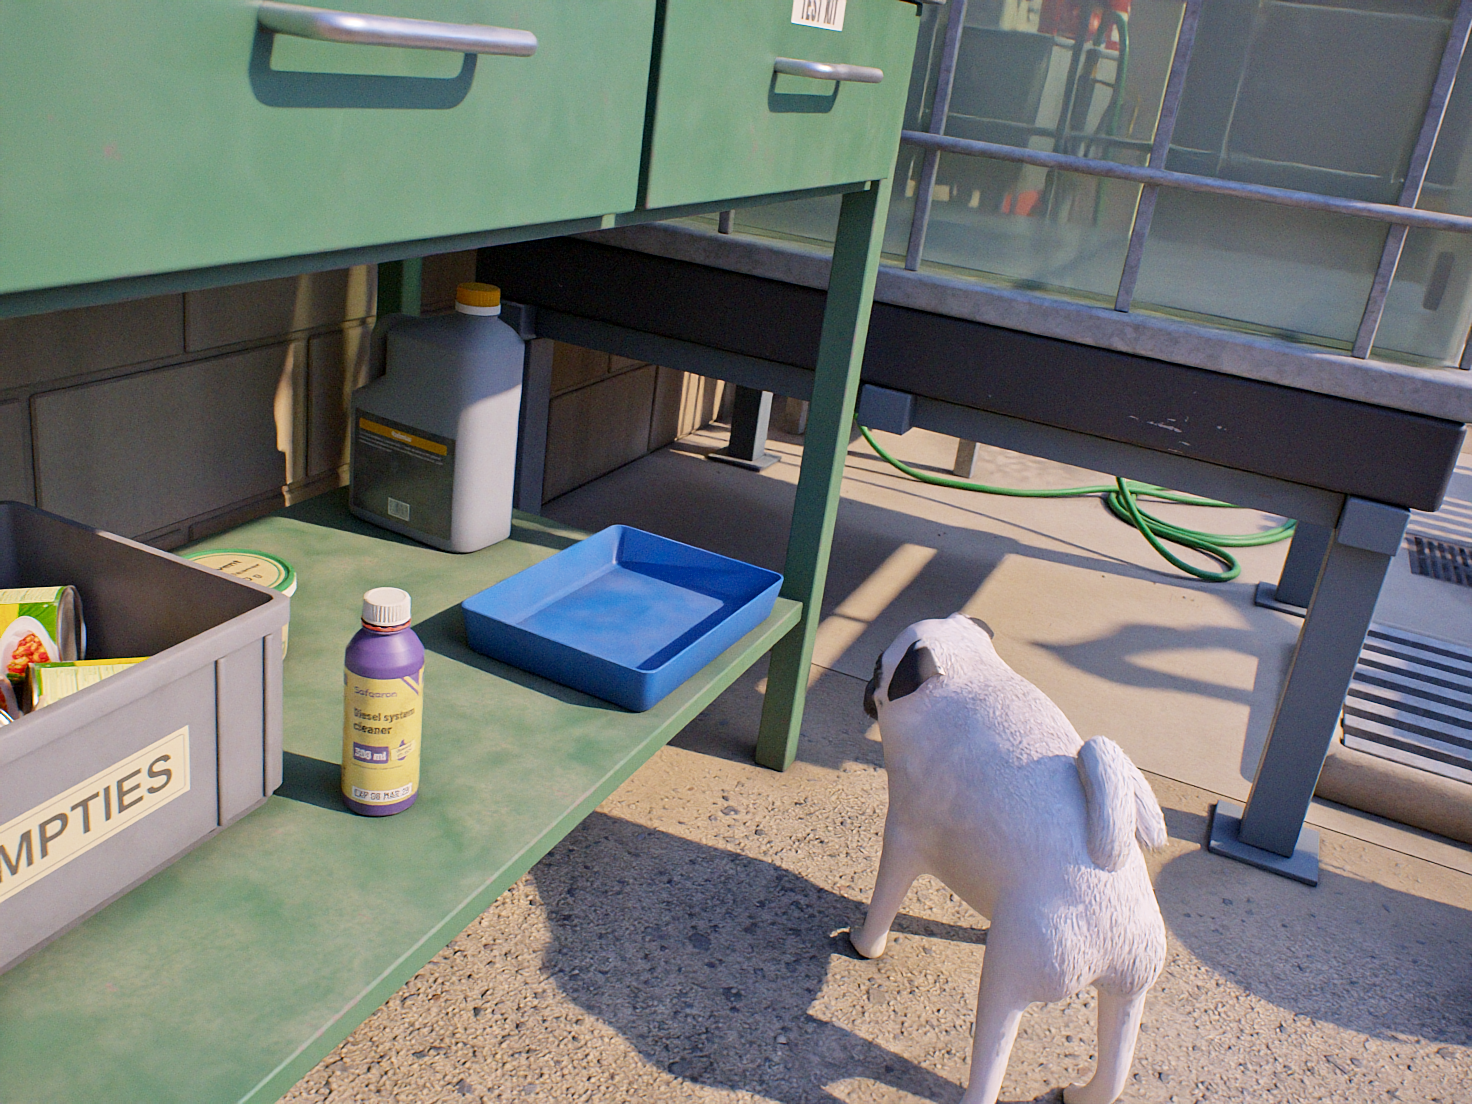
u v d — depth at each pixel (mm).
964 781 1081
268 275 576
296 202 549
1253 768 1710
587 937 1227
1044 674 1898
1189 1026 1219
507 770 1070
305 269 596
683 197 881
